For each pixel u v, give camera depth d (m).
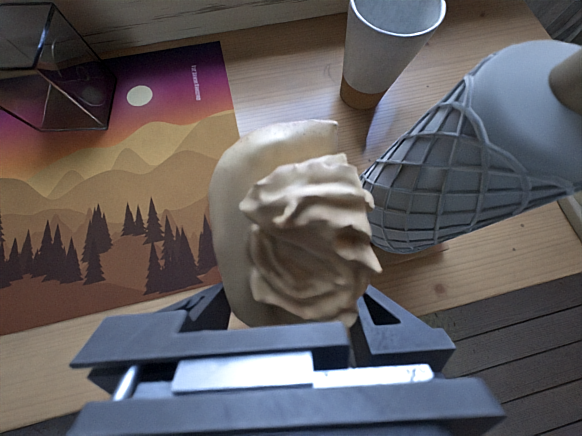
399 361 0.085
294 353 0.063
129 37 0.267
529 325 0.869
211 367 0.062
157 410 0.053
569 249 0.219
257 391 0.054
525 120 0.072
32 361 0.188
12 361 0.187
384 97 0.264
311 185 0.076
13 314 0.196
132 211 0.222
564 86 0.069
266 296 0.102
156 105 0.256
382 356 0.082
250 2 0.263
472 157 0.085
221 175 0.089
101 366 0.066
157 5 0.245
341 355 0.065
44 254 0.210
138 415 0.052
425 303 0.204
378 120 0.255
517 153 0.074
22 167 0.233
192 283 0.205
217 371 0.061
